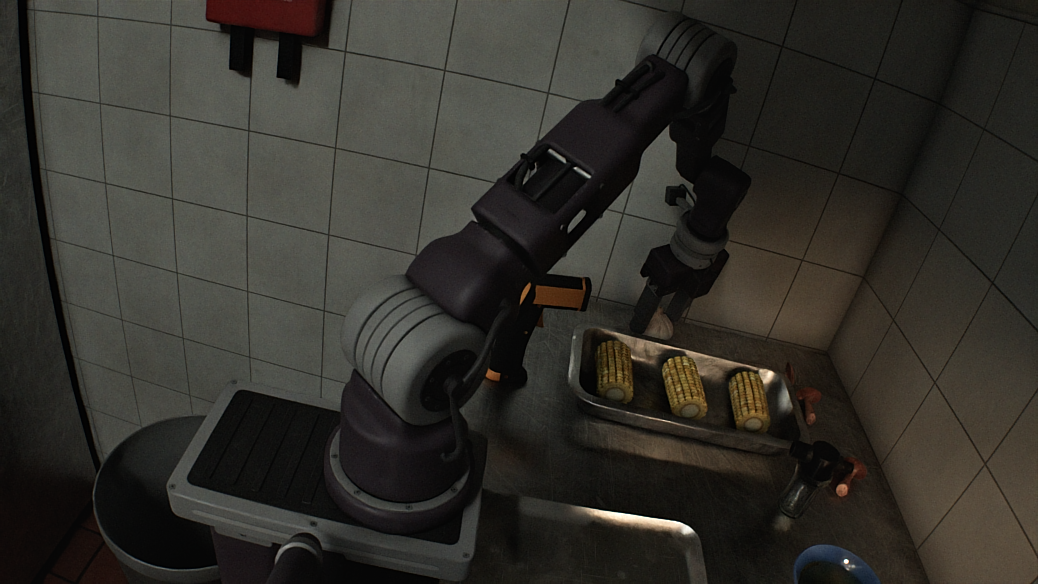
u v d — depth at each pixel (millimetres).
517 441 722
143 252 1093
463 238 466
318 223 1025
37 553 1178
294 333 1141
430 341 418
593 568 586
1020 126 631
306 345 1151
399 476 466
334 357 1157
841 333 1001
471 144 935
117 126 973
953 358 696
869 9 770
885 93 822
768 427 829
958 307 707
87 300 1168
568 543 607
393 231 1018
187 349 1194
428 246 464
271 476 503
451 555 479
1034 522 496
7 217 965
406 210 998
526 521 622
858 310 961
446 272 447
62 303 1182
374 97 914
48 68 930
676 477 719
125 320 1179
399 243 1027
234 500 474
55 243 1108
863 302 951
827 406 900
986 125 699
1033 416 538
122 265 1113
